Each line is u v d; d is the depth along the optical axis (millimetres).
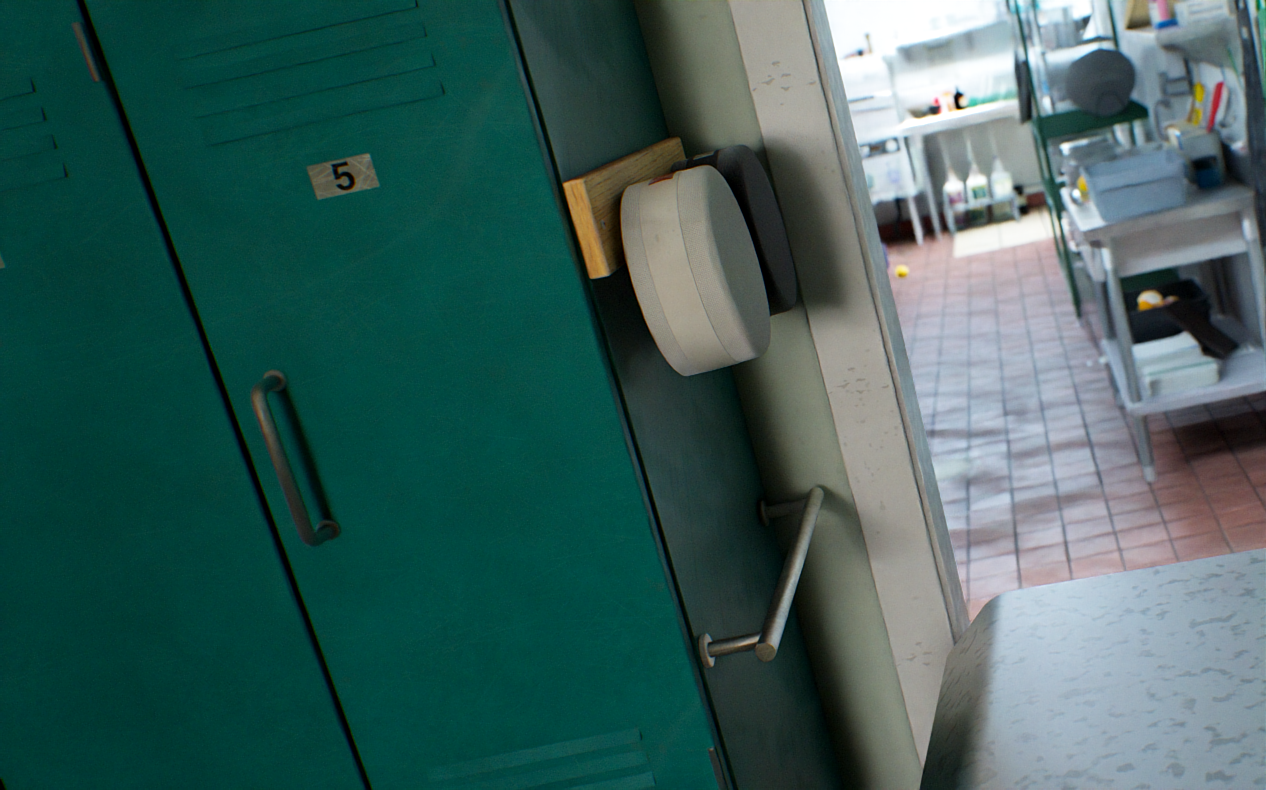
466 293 1150
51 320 1152
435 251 1141
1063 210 7170
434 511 1198
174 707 1241
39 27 1093
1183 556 4161
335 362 1164
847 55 11320
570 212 1156
